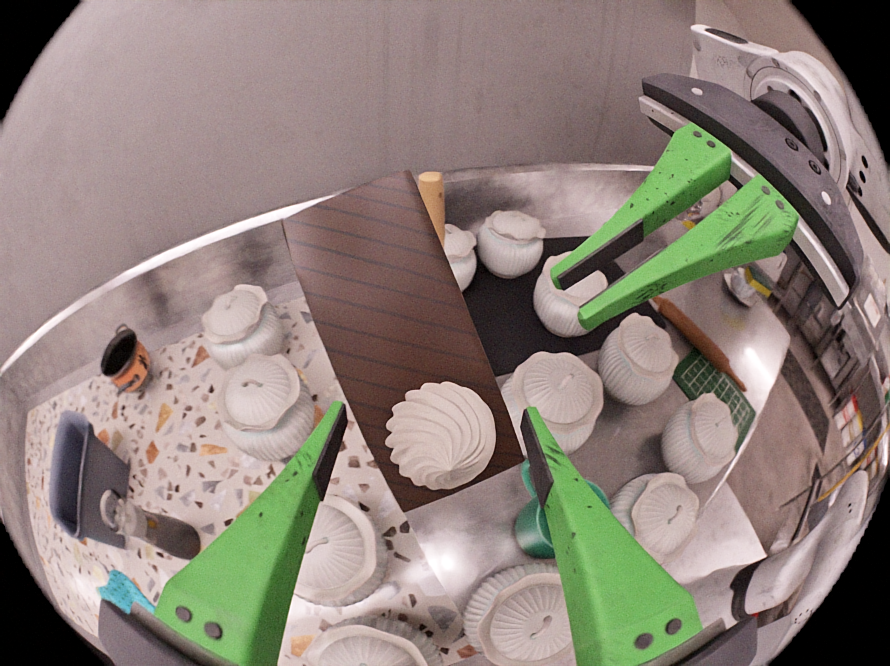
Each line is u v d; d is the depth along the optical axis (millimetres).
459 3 389
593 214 922
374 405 113
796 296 1997
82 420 248
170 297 516
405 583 309
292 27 325
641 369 411
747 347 580
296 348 540
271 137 455
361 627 197
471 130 616
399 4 361
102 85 176
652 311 639
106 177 304
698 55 98
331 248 112
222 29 263
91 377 434
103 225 352
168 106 307
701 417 342
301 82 409
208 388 469
